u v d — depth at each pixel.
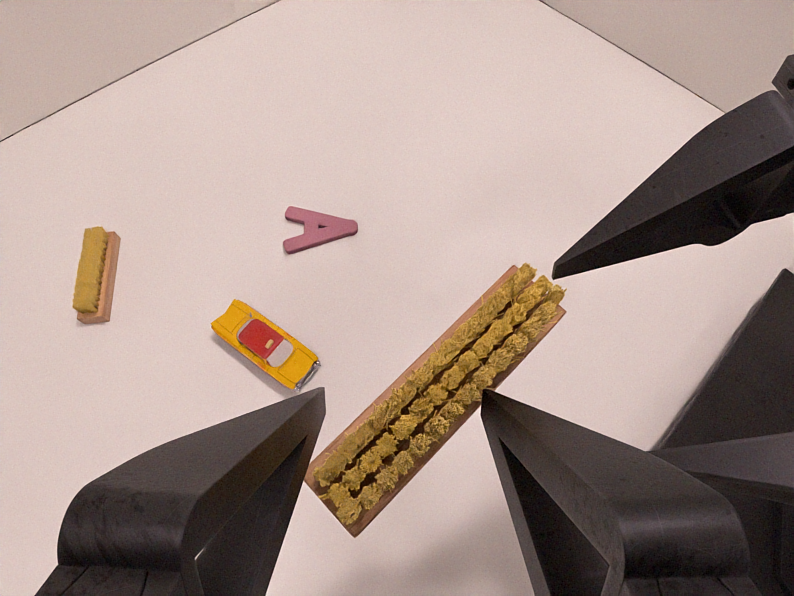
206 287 0.463
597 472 0.079
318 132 0.564
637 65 0.651
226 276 0.470
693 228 0.148
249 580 0.093
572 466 0.082
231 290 0.463
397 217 0.512
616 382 0.436
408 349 0.443
